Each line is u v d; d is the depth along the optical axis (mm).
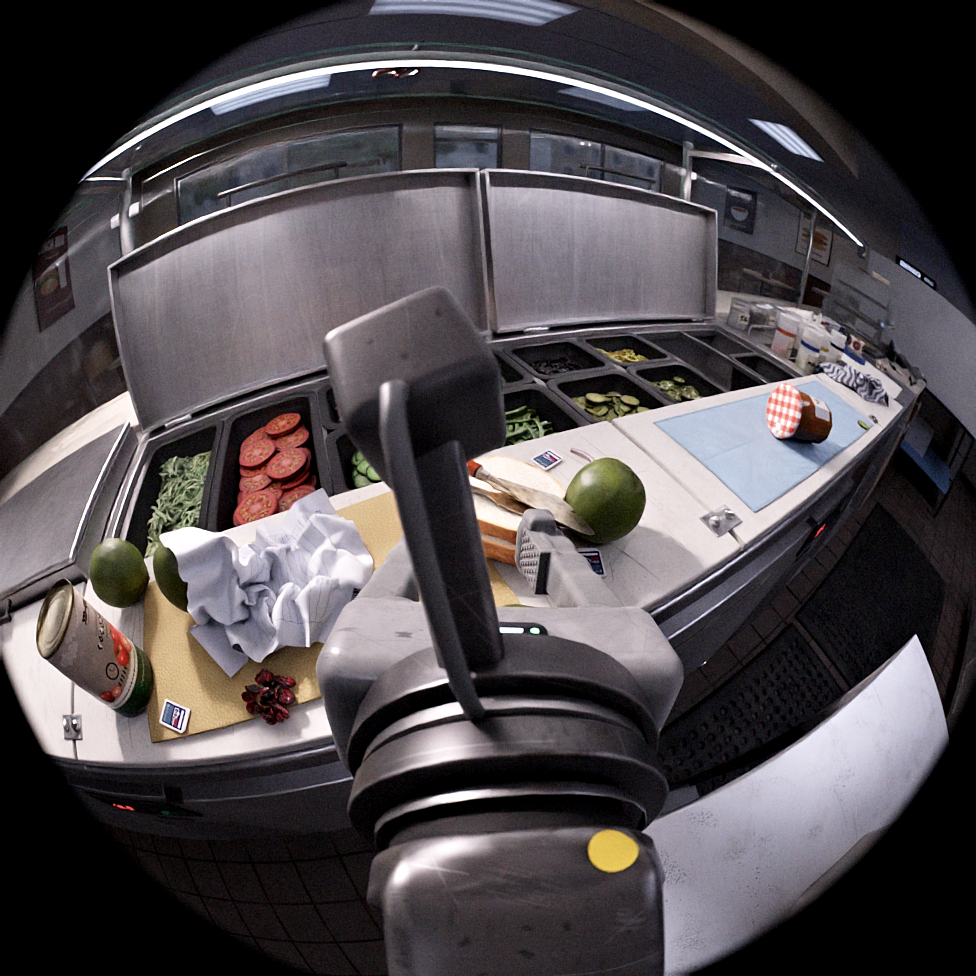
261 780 307
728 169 4094
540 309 806
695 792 707
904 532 1506
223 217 442
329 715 79
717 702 1024
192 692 223
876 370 1010
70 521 303
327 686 75
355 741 66
